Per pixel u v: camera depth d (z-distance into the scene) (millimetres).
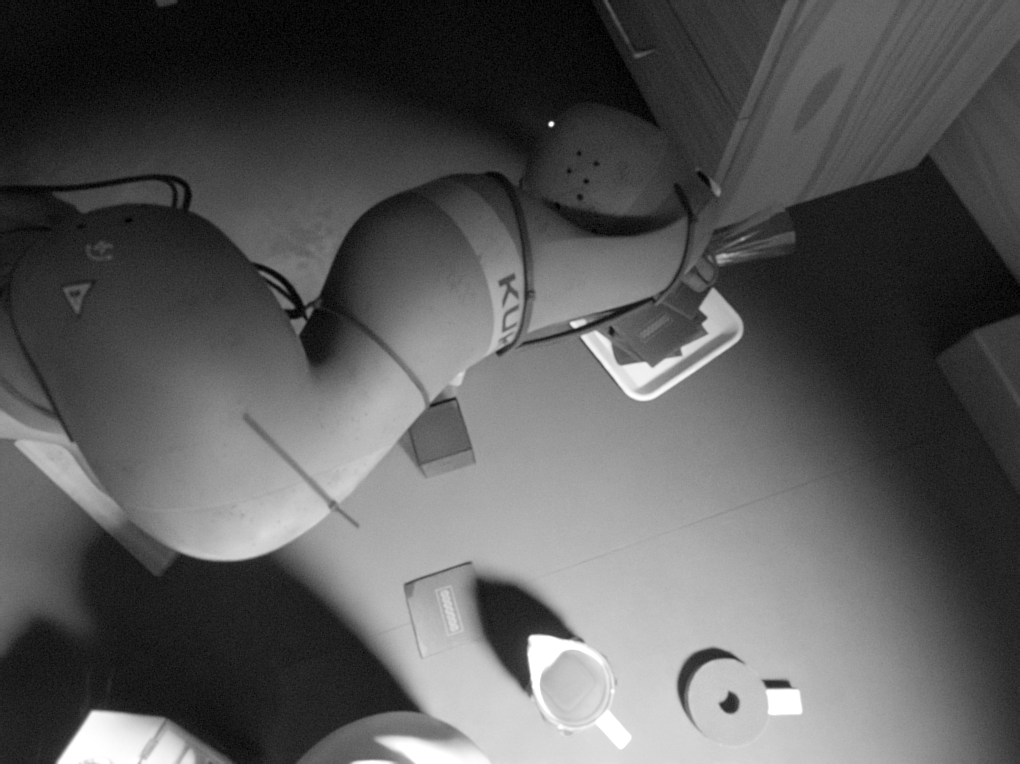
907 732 869
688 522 968
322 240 1145
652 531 965
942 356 1028
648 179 562
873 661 900
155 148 1220
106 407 349
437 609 928
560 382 1047
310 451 416
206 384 357
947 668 895
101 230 352
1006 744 862
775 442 1007
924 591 929
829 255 1117
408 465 1005
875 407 1024
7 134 1238
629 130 564
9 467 1016
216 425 365
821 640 910
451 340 464
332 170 1196
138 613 938
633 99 1239
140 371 342
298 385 408
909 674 893
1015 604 921
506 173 1186
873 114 980
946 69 937
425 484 995
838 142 1018
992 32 895
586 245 515
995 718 873
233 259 377
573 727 762
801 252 1120
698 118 999
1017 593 926
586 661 874
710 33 898
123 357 338
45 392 397
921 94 973
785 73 832
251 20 1326
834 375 1043
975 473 985
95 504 976
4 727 891
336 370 442
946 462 992
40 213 620
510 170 1188
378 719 579
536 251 492
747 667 876
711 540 959
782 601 928
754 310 1084
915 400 1026
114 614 938
